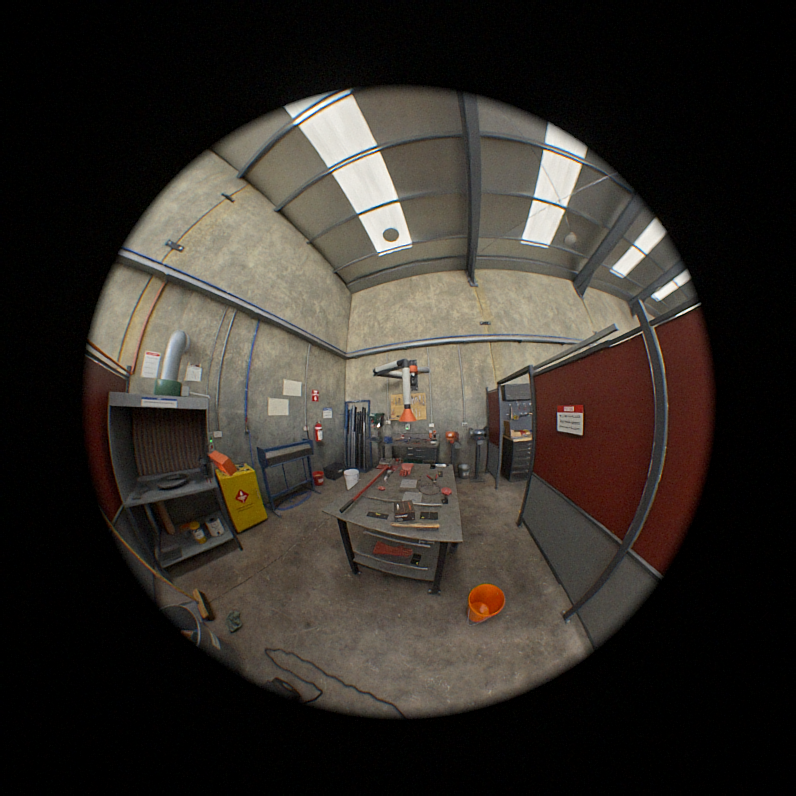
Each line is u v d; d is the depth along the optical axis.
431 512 0.810
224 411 1.175
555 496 0.694
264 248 1.163
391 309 3.810
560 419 0.787
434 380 3.374
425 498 0.997
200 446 0.729
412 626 0.289
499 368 2.919
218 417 1.082
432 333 3.431
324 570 0.753
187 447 0.561
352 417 3.904
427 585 0.666
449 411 3.239
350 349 4.140
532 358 2.646
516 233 1.559
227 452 1.144
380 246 2.671
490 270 2.937
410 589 0.639
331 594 0.512
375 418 3.269
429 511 0.829
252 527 0.947
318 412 3.071
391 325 3.778
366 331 4.010
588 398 0.497
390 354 3.739
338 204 1.292
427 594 0.573
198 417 0.749
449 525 0.665
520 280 2.650
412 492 1.100
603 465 0.315
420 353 3.502
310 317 2.721
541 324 2.527
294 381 2.450
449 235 2.210
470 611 0.297
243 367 1.455
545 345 2.512
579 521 0.349
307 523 1.392
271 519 1.239
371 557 0.839
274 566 0.588
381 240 2.489
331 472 2.845
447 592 0.562
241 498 0.956
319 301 2.915
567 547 0.330
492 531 1.179
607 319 1.476
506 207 0.998
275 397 2.042
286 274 1.846
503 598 0.287
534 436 1.178
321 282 2.852
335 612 0.351
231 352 1.237
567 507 0.516
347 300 4.074
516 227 1.395
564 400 0.751
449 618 0.317
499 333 2.920
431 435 3.227
